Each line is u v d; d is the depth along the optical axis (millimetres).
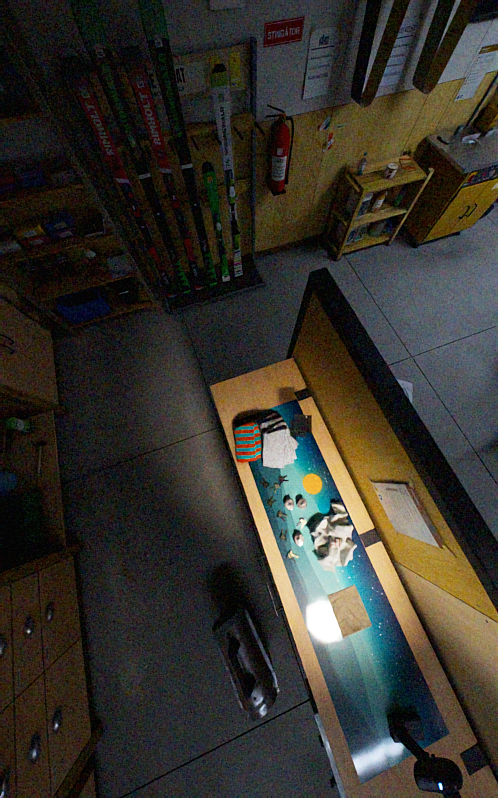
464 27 1655
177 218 2086
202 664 1718
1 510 1886
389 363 2509
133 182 1915
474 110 2346
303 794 1508
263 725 1612
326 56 1669
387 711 968
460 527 682
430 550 850
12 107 1235
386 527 1115
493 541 668
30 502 1835
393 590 1104
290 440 1286
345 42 1643
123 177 1744
